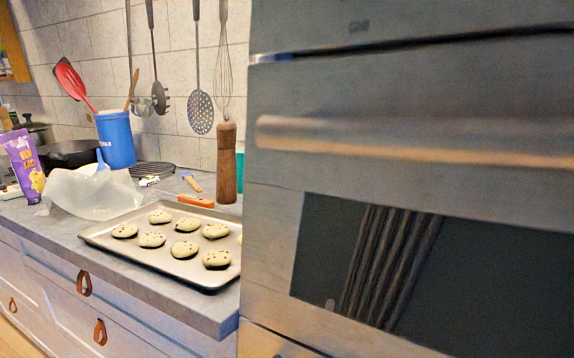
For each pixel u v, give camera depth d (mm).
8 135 848
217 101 929
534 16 185
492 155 181
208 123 911
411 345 326
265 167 335
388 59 233
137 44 1016
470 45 206
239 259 594
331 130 227
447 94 222
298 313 404
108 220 744
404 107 240
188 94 981
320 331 395
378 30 230
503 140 175
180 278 533
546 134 166
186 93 984
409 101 236
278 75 285
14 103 1698
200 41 878
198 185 931
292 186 326
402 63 229
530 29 214
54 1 1163
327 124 228
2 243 1157
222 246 639
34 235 787
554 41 185
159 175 1027
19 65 1442
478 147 182
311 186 313
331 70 258
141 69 1052
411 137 199
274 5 263
